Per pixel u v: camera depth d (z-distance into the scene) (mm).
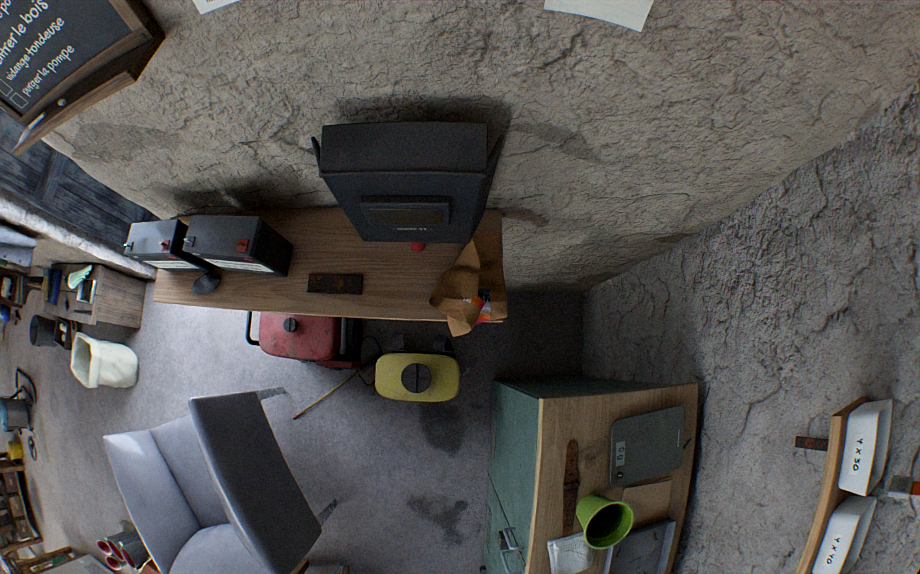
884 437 125
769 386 452
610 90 344
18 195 511
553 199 663
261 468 960
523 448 811
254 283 664
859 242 241
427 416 1492
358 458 1436
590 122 419
